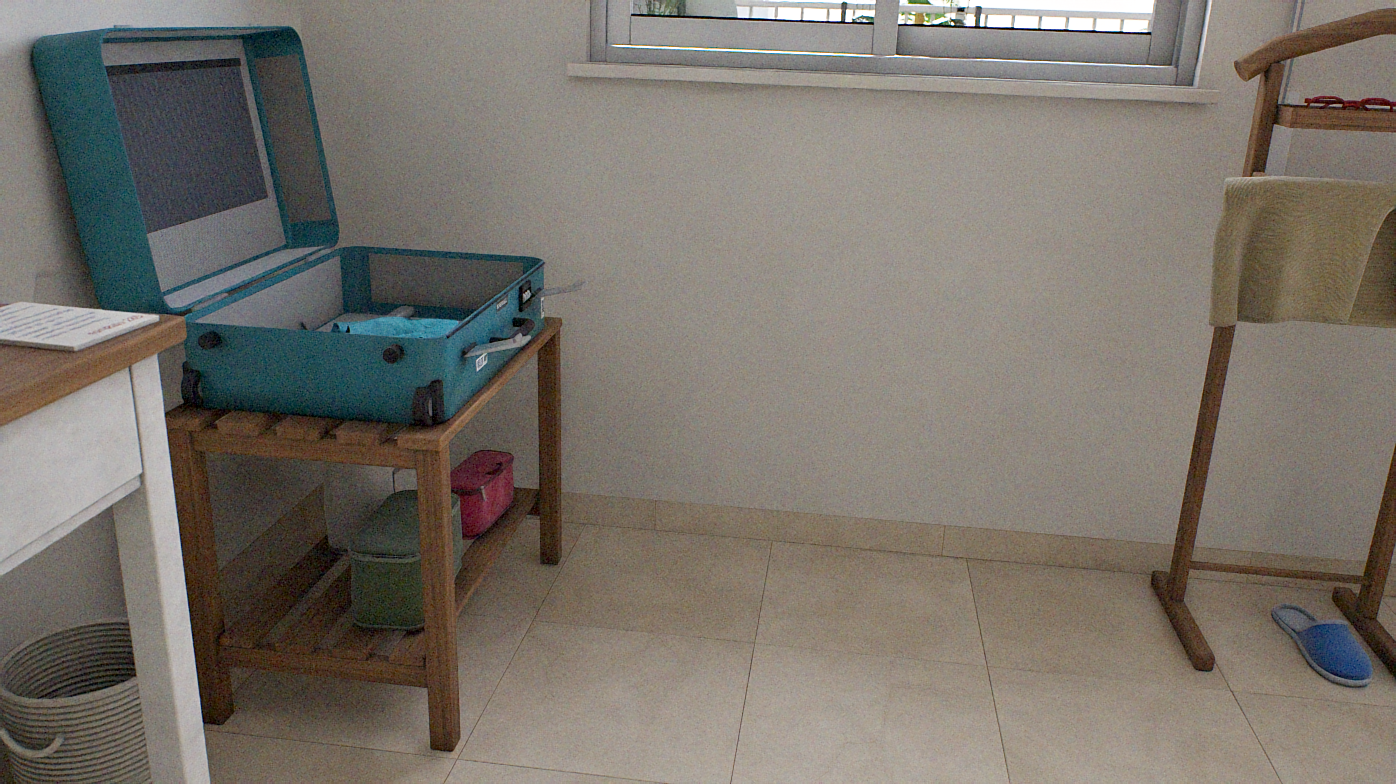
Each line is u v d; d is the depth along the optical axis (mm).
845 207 2121
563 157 2163
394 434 1914
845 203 2119
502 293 1749
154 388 1039
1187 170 2020
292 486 2257
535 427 2346
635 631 1990
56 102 1455
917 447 2248
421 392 1503
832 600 2120
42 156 1491
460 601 1773
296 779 1581
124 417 998
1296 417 2130
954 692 1842
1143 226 2060
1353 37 1772
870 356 2203
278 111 1982
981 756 1683
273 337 1517
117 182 1478
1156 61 2029
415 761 1627
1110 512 2237
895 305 2166
